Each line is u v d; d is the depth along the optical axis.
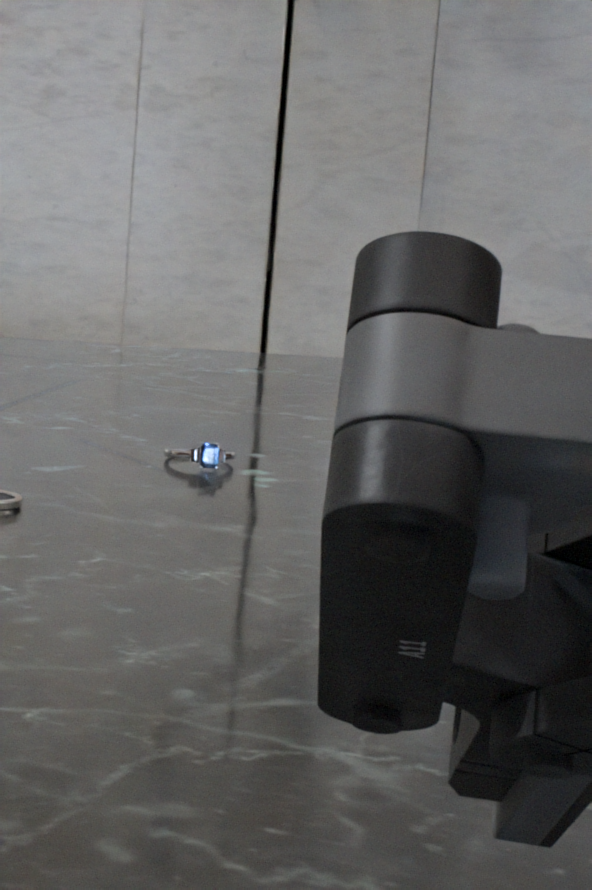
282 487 0.538
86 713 0.329
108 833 0.276
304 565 0.447
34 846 0.269
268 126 0.896
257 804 0.291
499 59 0.892
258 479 0.547
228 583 0.425
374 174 0.897
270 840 0.277
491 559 0.159
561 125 0.896
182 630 0.385
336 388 0.740
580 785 0.210
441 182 0.902
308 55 0.890
